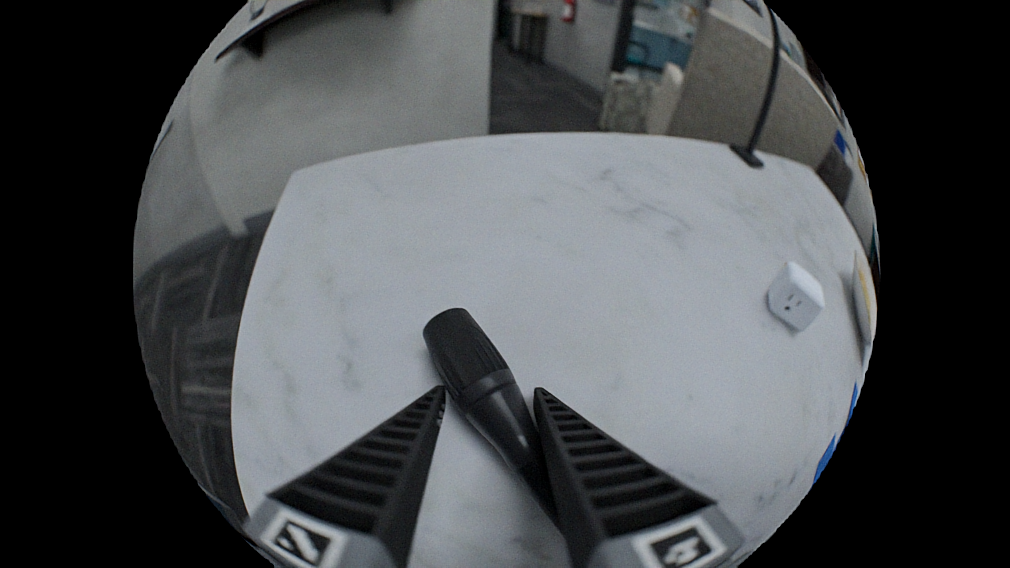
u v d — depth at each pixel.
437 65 0.974
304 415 0.136
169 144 0.529
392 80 0.966
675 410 0.151
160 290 0.878
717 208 0.290
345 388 0.151
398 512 0.056
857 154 1.148
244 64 0.606
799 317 0.177
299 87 0.832
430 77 1.005
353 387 0.152
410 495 0.069
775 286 0.198
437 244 0.226
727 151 0.419
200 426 0.553
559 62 3.063
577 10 2.333
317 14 0.625
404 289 0.198
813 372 0.156
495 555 0.100
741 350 0.176
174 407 0.511
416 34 0.850
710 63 0.636
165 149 0.515
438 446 0.137
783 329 0.188
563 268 0.217
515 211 0.255
